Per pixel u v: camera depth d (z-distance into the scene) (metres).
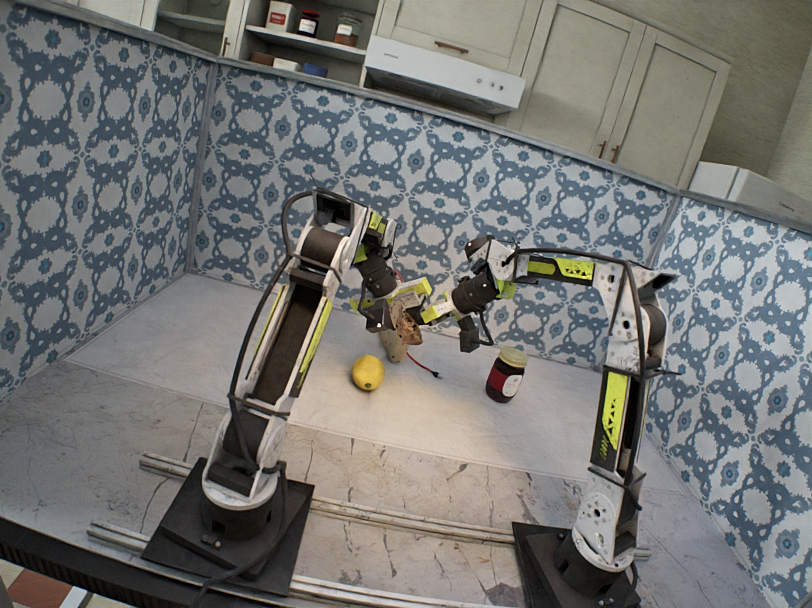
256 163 1.164
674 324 1.096
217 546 0.472
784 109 1.897
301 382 0.543
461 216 1.218
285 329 0.569
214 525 0.496
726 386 0.866
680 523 0.771
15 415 0.584
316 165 1.167
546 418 1.034
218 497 0.471
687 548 0.707
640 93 1.628
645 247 1.247
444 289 1.298
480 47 1.581
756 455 0.737
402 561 0.574
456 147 1.150
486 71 1.477
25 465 0.514
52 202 0.639
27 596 0.948
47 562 0.420
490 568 0.596
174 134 0.988
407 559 0.579
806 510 0.596
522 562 0.588
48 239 0.651
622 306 0.526
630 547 0.545
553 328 1.345
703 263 1.032
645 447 1.014
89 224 0.757
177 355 0.873
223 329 1.023
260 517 0.499
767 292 0.808
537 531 0.652
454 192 1.194
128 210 0.882
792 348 0.717
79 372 0.728
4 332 0.587
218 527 0.502
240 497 0.475
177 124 0.987
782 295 0.767
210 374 0.848
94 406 0.667
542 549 0.601
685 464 0.923
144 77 0.794
